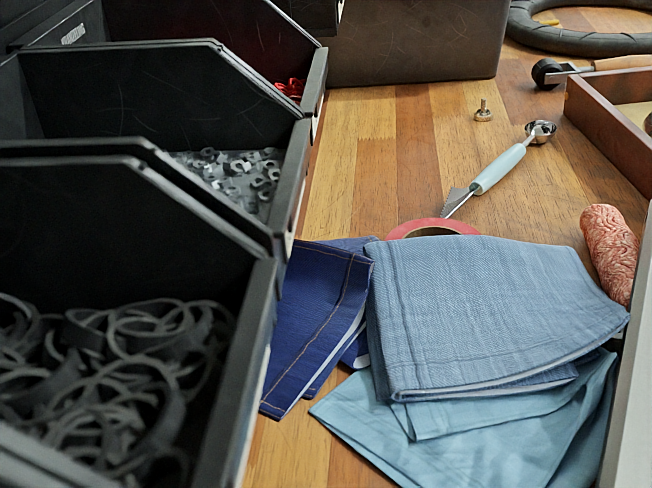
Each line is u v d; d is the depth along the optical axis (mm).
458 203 597
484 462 367
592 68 804
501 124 740
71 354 244
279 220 293
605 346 442
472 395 398
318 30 629
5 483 148
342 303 473
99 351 249
